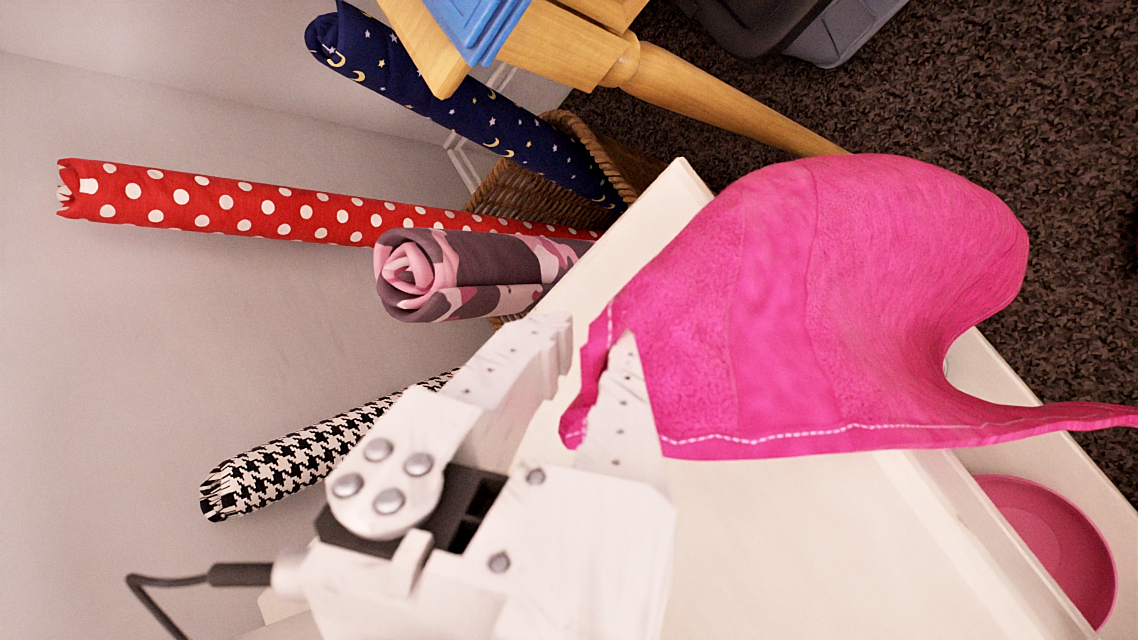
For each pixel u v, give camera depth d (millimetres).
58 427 563
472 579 124
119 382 617
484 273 497
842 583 243
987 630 215
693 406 212
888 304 335
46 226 668
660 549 132
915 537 228
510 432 179
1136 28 774
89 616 498
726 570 270
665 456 213
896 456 233
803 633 252
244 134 932
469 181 1206
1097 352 802
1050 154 825
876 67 944
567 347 200
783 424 220
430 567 126
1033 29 833
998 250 462
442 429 149
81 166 635
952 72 888
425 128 1192
